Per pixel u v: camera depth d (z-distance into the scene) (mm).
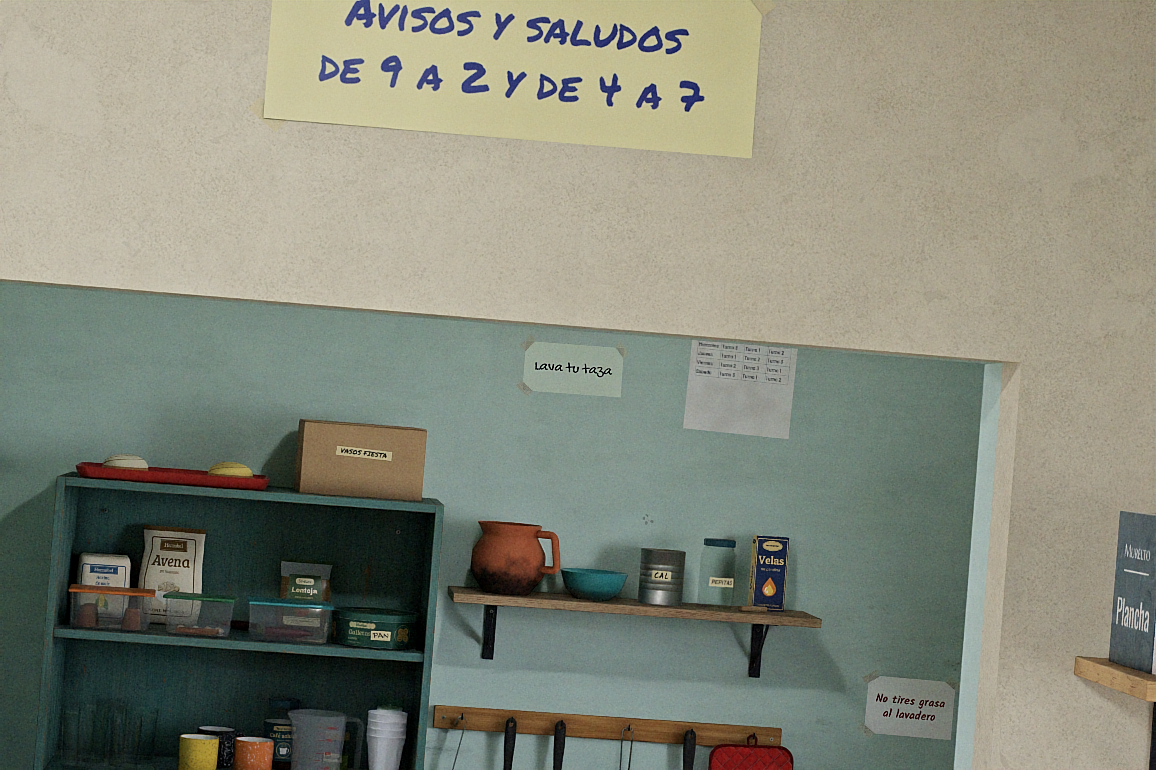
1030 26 2730
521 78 2676
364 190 2661
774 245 2702
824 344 2707
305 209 2655
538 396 5838
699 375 5873
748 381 5884
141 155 2639
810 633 5897
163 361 5757
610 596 5706
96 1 2635
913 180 2717
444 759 5815
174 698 5749
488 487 5827
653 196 2690
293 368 5785
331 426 5542
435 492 5815
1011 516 2726
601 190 2685
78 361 5738
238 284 2648
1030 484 2728
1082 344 2734
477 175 2672
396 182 2664
